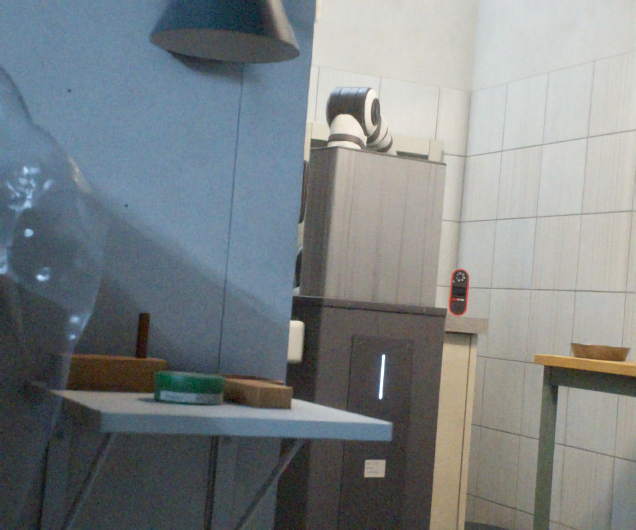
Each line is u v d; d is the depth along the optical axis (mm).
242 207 1500
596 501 3098
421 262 2420
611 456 3062
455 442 3126
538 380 3357
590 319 3176
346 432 1192
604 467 3080
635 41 3124
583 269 3220
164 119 1460
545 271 3370
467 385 3141
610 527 3046
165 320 1462
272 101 1515
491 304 3597
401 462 2381
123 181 1440
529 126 3502
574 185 3287
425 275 2426
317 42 3602
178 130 1467
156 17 1455
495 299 3580
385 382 2357
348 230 2328
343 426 1191
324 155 2346
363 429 1200
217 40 1288
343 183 2319
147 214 1452
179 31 1265
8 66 1387
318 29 3603
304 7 1532
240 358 1501
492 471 3522
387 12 3693
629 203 3078
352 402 2318
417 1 3734
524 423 3400
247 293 1504
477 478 3589
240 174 1499
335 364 2299
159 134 1457
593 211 3204
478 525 3465
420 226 2417
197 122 1476
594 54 3269
